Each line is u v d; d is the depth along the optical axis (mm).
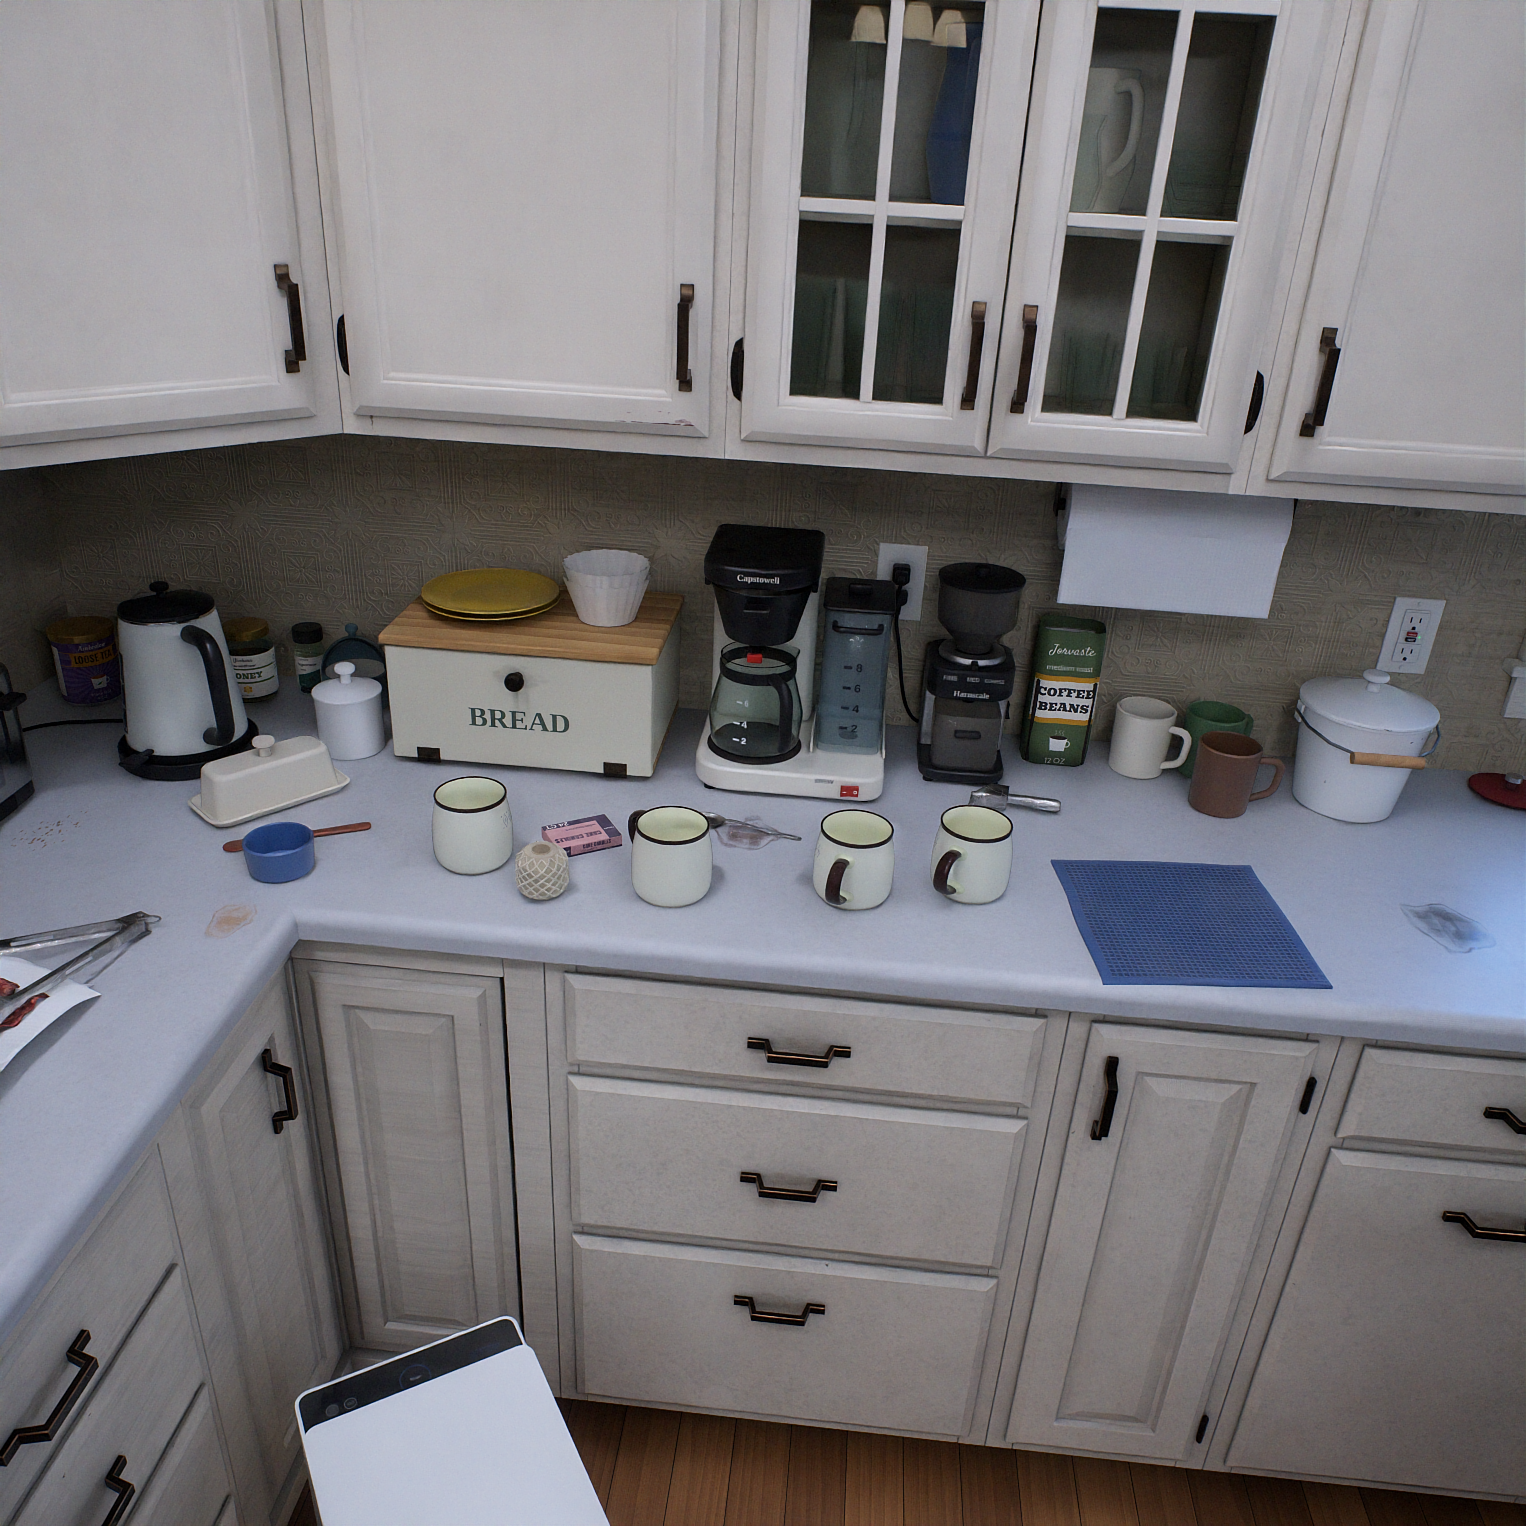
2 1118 1106
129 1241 1145
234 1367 1415
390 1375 1417
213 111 1277
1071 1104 1468
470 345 1430
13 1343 992
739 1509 1755
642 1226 1601
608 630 1708
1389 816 1743
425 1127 1584
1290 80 1235
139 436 1361
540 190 1350
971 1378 1673
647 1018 1452
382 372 1448
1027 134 1286
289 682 1975
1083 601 1663
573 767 1722
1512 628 1785
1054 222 1312
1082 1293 1583
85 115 1209
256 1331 1475
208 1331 1344
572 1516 1263
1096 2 1227
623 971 1442
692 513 1821
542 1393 1385
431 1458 1311
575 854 1546
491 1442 1331
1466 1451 1649
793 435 1437
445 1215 1651
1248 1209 1497
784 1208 1565
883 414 1416
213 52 1257
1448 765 1887
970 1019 1414
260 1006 1433
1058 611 1836
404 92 1319
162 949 1339
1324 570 1773
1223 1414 1678
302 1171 1574
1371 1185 1464
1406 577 1767
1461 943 1465
